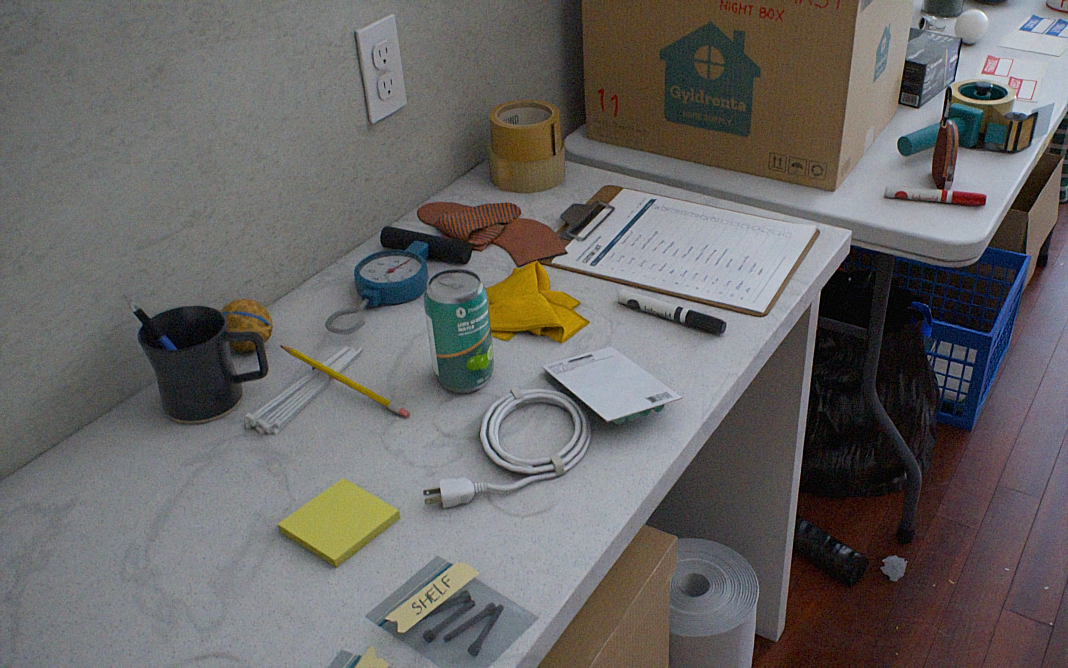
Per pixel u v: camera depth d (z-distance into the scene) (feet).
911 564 6.735
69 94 3.387
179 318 3.781
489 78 5.238
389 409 3.818
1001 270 8.336
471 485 3.440
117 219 3.645
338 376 3.867
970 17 6.785
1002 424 7.804
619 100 5.653
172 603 3.132
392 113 4.687
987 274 8.463
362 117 4.530
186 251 3.924
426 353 4.084
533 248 4.656
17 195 3.332
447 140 5.078
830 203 5.292
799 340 5.077
